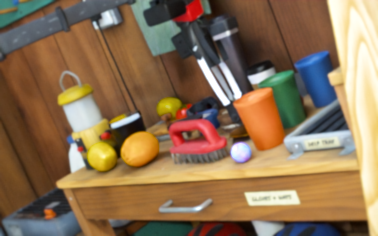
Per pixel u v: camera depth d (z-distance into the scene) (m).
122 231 1.854
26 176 2.701
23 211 2.226
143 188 1.428
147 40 1.702
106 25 1.883
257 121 1.214
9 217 2.215
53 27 1.207
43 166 2.568
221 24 1.308
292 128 1.305
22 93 2.442
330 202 1.077
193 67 1.759
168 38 1.633
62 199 2.179
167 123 1.671
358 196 1.031
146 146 1.457
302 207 1.126
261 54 1.580
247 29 1.576
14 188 2.659
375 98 0.899
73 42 2.082
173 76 1.828
